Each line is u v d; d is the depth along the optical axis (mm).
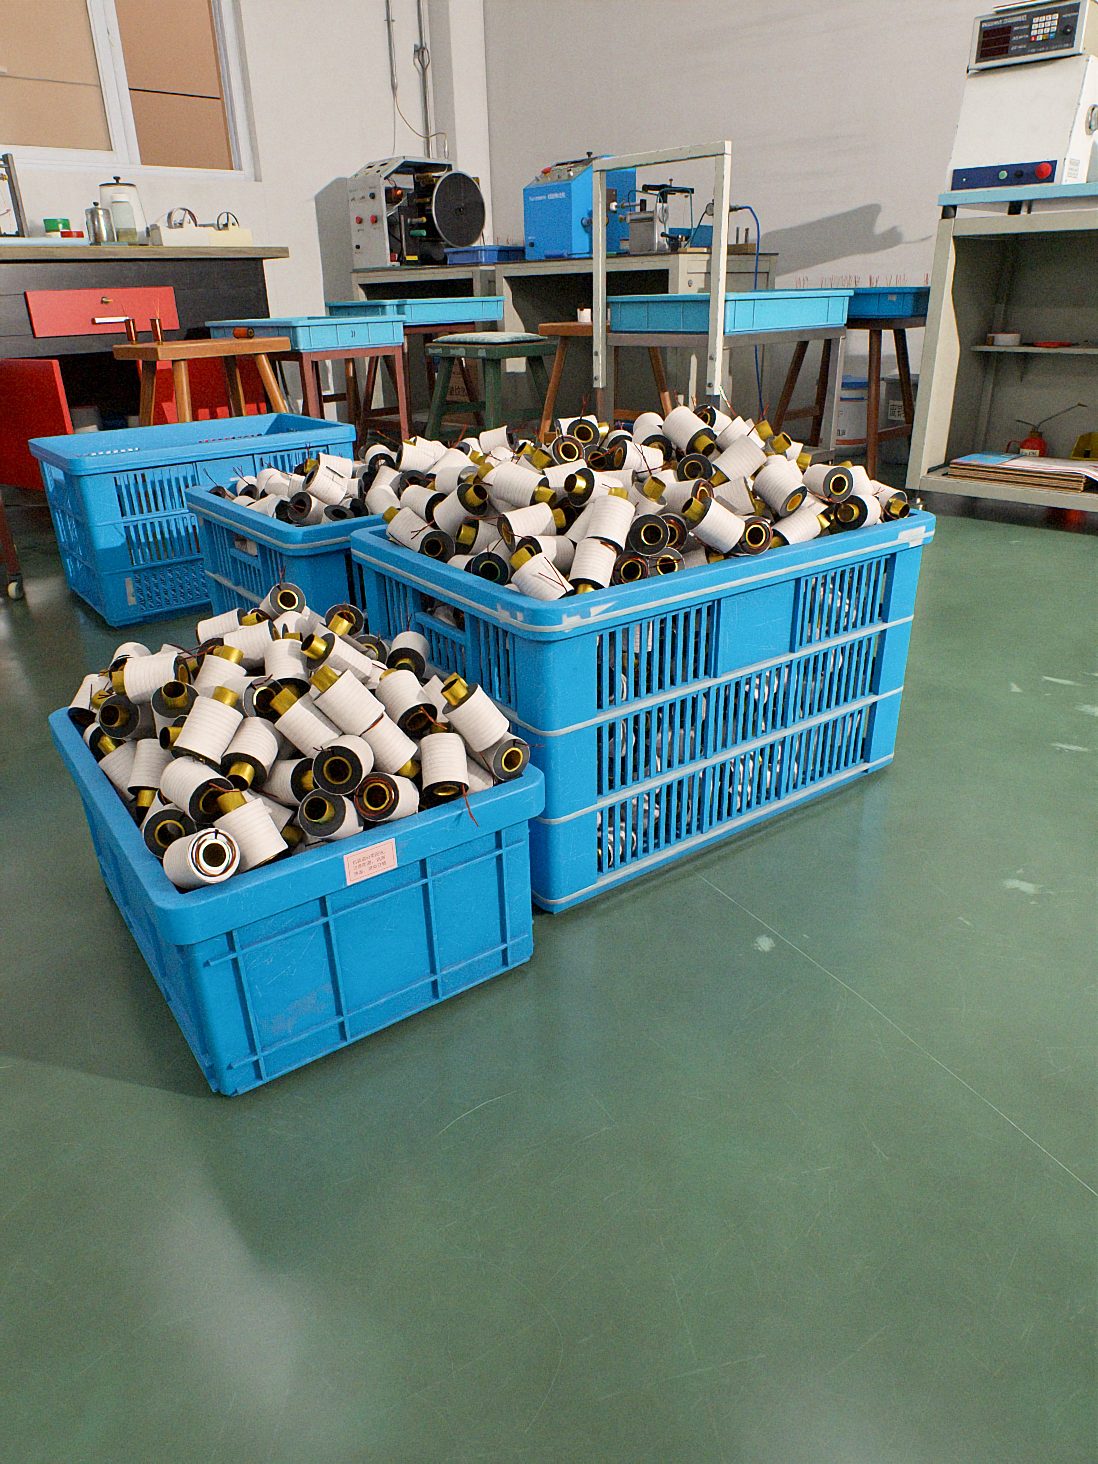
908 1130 748
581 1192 705
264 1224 687
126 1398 577
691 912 1019
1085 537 2441
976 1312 612
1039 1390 566
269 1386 582
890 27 3341
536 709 914
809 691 1145
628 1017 875
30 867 1135
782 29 3605
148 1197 710
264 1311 627
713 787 1102
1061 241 2647
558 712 913
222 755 779
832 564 1061
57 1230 685
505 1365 591
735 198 3963
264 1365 594
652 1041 846
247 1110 785
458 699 823
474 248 3766
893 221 3551
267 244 4293
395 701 837
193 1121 776
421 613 1074
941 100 3305
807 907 1021
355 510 1287
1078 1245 652
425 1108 783
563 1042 848
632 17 4022
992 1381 572
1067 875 1061
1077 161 2273
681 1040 846
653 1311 620
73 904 1062
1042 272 2705
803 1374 580
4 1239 679
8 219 3558
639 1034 854
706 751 1069
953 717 1454
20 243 2525
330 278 4559
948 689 1554
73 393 3368
